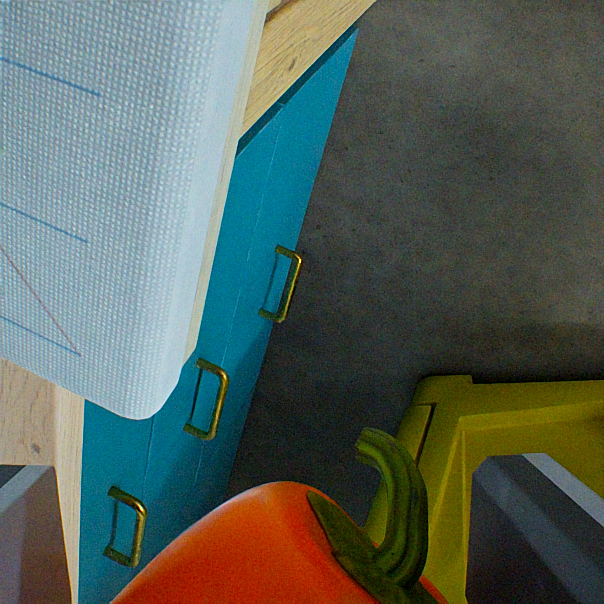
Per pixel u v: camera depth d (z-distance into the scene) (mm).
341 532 87
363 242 1311
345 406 1547
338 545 84
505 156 1135
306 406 1585
